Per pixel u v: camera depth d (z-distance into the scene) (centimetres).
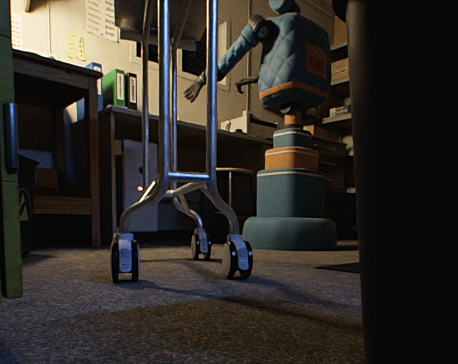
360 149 37.0
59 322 61.2
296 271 129.5
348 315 70.2
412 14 31.0
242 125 310.9
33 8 237.6
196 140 289.0
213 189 98.8
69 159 259.4
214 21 94.1
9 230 45.8
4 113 44.4
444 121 30.0
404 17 31.5
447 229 30.9
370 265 37.5
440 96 30.0
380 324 37.3
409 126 32.4
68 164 259.3
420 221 32.6
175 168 165.0
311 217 231.2
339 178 385.9
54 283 96.1
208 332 57.7
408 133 32.5
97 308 71.1
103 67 268.8
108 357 46.5
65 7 249.4
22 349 48.6
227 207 105.4
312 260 167.0
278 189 226.0
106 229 228.7
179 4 139.5
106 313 67.6
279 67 216.3
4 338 52.7
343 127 443.4
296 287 98.4
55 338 53.2
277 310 72.8
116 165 241.8
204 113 328.1
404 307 34.9
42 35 242.2
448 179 30.3
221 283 101.9
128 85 251.0
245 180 310.1
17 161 45.1
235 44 220.2
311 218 222.2
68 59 253.4
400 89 32.6
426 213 32.1
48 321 61.7
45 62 188.3
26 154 242.2
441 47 29.5
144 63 156.6
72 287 91.3
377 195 35.7
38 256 157.6
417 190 32.5
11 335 54.1
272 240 218.6
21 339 52.5
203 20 150.4
